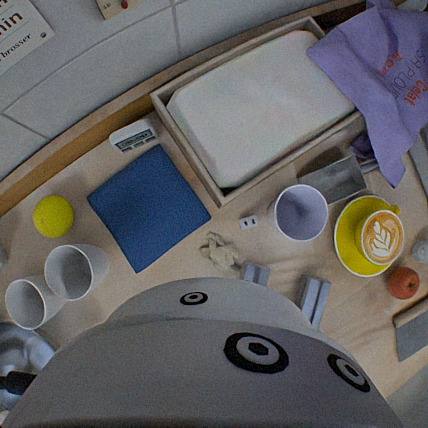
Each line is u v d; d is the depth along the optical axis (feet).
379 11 1.270
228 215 1.594
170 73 1.368
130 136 1.361
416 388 4.661
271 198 1.608
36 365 1.497
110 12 0.773
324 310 1.607
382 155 1.429
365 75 1.205
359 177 1.552
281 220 1.591
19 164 1.334
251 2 1.168
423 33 1.169
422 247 1.566
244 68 1.303
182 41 1.232
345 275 1.619
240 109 1.282
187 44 1.280
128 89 1.381
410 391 4.652
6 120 0.960
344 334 1.610
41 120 1.140
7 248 1.522
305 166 1.623
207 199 1.591
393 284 1.512
